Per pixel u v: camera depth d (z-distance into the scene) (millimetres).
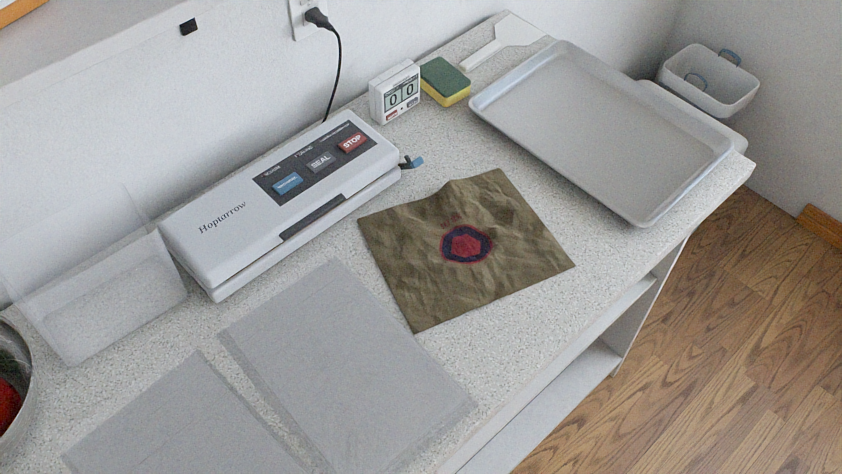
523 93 1341
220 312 1051
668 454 1858
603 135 1278
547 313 1057
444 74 1323
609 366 1876
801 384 1981
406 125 1287
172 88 1043
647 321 2094
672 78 2124
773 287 2171
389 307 1060
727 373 1998
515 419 1786
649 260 1117
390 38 1323
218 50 1059
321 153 1140
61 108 936
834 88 1993
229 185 1098
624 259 1117
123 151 1050
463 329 1039
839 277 2197
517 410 1403
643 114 1311
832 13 1884
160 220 1151
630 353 2031
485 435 1372
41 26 640
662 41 2289
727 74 2171
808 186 2232
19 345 939
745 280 2185
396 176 1189
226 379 987
